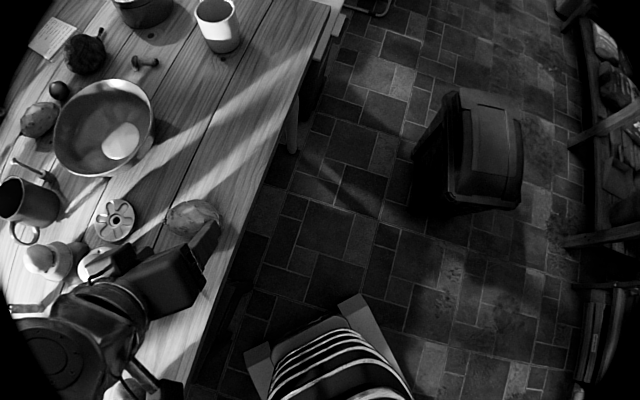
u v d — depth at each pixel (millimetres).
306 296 1230
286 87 620
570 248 1360
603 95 1400
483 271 1323
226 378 1117
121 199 506
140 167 547
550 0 1921
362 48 1596
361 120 1474
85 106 521
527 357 1232
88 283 210
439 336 1231
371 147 1439
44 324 142
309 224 1312
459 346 1225
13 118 548
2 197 427
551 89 1660
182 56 620
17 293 458
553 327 1278
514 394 1181
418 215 1368
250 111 598
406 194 1390
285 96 614
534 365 1226
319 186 1363
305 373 696
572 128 1598
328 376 630
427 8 1732
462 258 1331
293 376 695
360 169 1404
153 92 591
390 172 1414
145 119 552
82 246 482
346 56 1572
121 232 494
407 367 1186
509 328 1260
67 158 482
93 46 549
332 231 1313
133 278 229
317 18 678
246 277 1229
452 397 1165
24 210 424
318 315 1214
